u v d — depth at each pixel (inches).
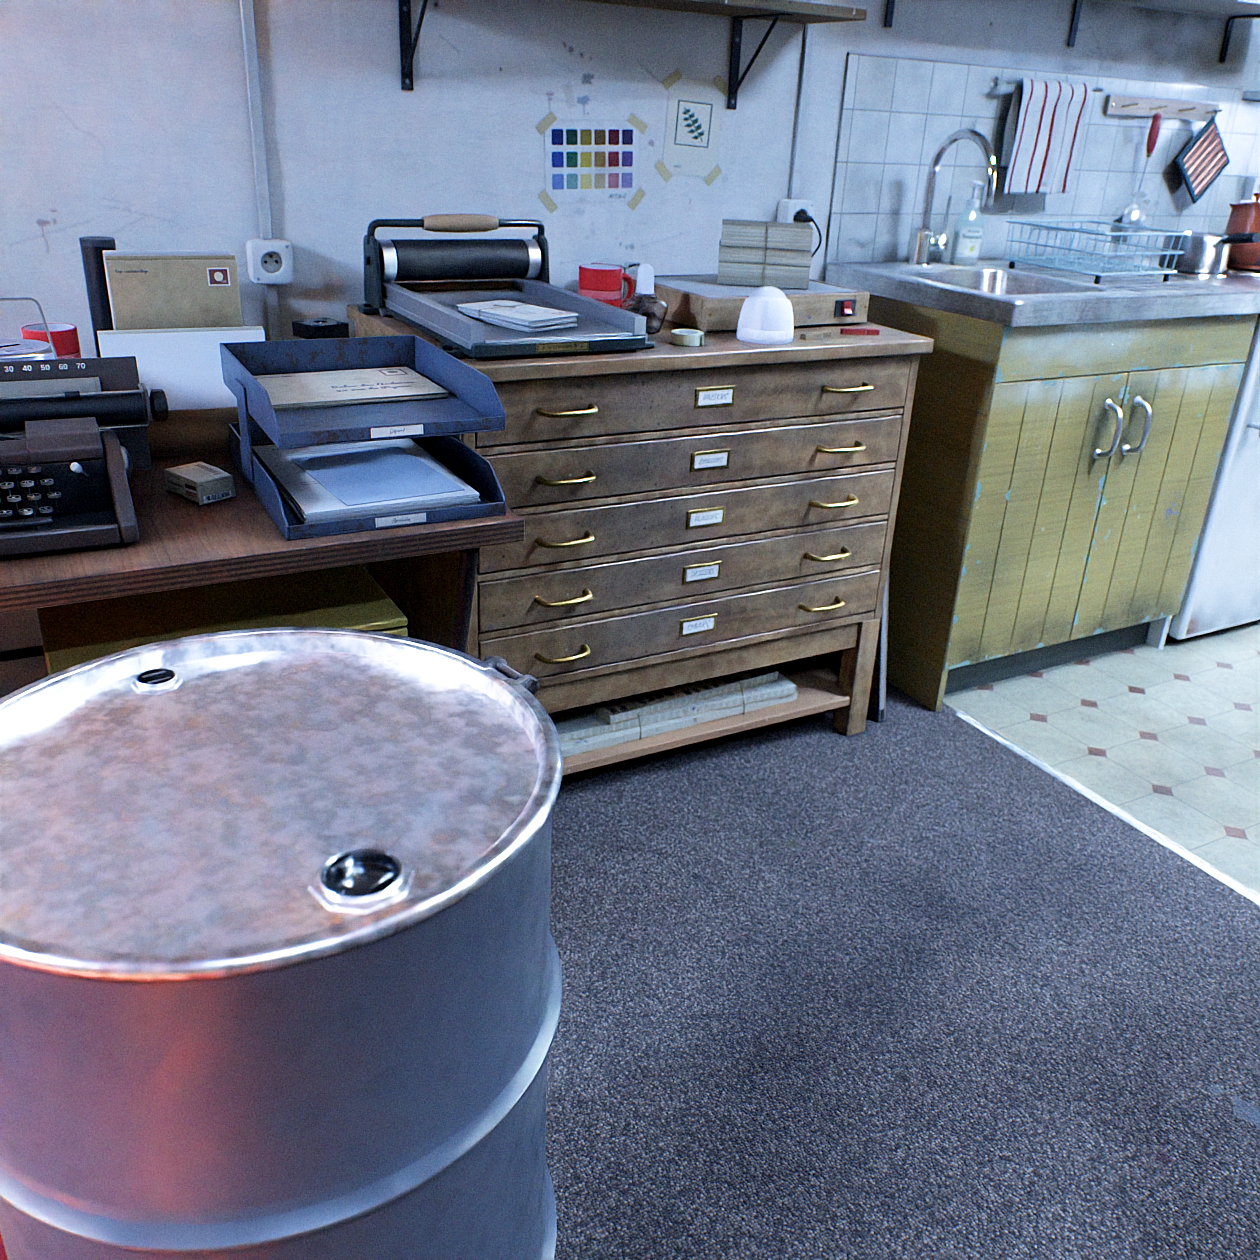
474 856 31.05
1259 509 112.79
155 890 29.07
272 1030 27.22
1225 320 99.32
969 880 78.26
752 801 85.99
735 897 75.29
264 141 77.11
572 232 90.78
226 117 75.79
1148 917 75.50
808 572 86.31
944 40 100.91
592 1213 53.17
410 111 81.31
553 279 91.52
